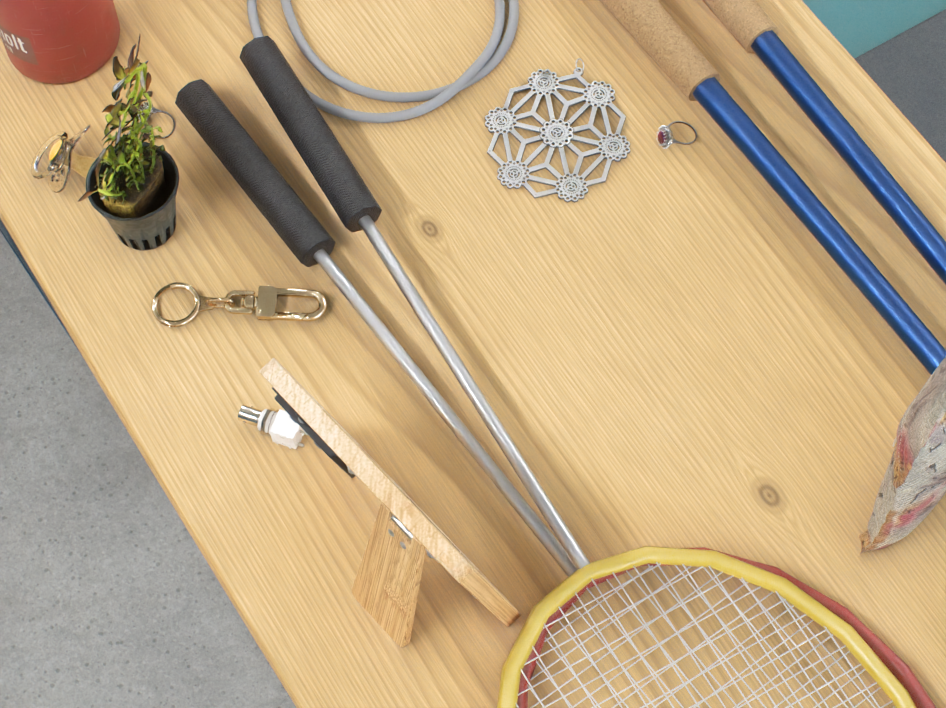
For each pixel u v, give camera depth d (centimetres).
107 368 109.1
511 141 116.0
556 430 107.2
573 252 112.4
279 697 178.7
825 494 105.4
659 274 111.7
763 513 104.9
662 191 114.3
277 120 116.7
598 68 118.4
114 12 117.6
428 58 118.8
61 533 186.2
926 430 92.4
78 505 187.6
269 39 115.5
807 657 101.2
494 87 117.8
